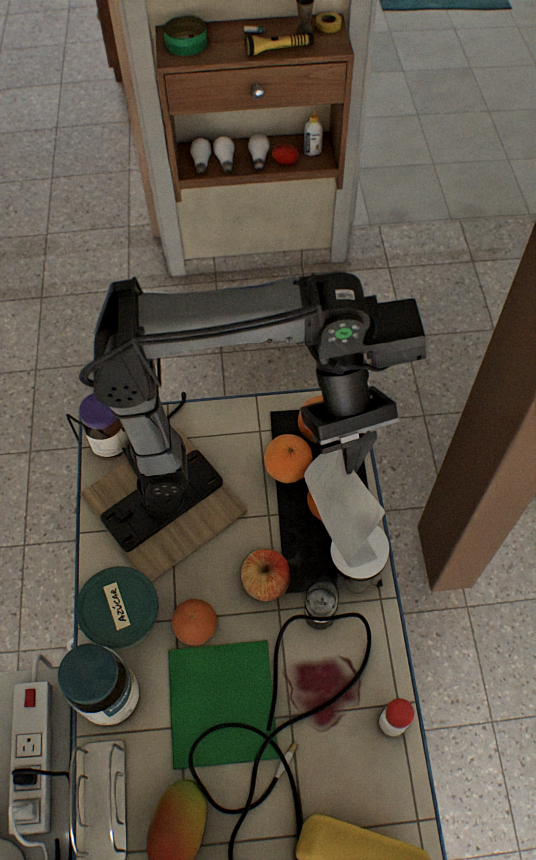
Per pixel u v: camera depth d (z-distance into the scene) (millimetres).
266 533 1175
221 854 952
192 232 2477
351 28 1891
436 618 2031
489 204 2807
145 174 2461
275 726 1029
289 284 805
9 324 2539
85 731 1029
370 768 1004
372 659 1077
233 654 1079
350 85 1846
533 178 2880
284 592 1128
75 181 2885
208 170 2101
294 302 792
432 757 1854
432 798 985
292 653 1083
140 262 2671
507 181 2870
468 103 3109
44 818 968
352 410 895
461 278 2625
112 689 921
